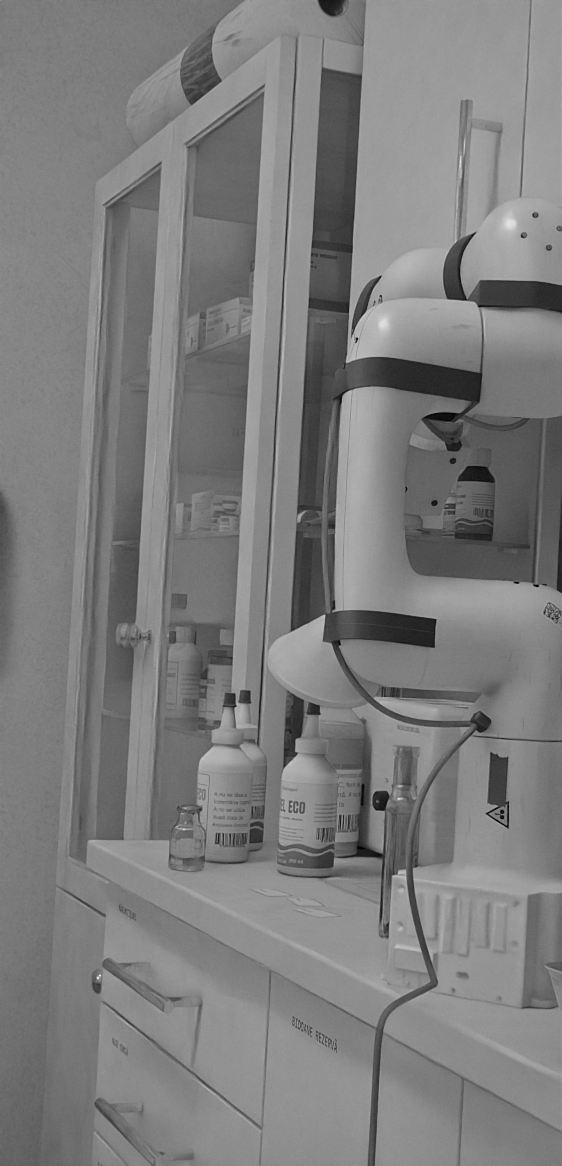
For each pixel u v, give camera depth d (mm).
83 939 2587
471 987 1195
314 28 2090
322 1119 1364
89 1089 2514
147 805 2344
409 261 1403
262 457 2025
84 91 2856
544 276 1265
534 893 1183
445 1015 1141
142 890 1744
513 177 1691
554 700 1235
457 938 1202
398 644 1219
